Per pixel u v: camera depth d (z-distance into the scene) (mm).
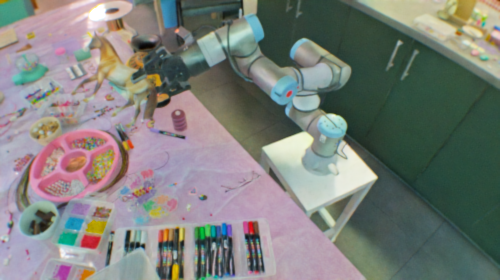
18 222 803
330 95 1920
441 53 1181
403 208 1681
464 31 1236
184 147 990
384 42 1423
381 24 1389
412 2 1435
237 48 630
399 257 1493
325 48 1771
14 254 741
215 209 841
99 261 740
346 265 738
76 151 941
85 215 807
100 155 944
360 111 1767
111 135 1016
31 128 976
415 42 1286
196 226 792
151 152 975
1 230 784
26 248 754
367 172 1046
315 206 958
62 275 704
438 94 1305
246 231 783
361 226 1611
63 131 1036
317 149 973
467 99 1196
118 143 991
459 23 1292
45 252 749
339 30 1621
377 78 1559
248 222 803
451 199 1480
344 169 1055
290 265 740
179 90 698
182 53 617
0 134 1028
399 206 1690
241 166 940
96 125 1055
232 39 614
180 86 709
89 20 1593
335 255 756
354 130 1968
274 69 639
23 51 1401
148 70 620
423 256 1492
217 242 766
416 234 1574
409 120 1505
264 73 643
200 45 619
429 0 1471
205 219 821
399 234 1577
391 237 1567
